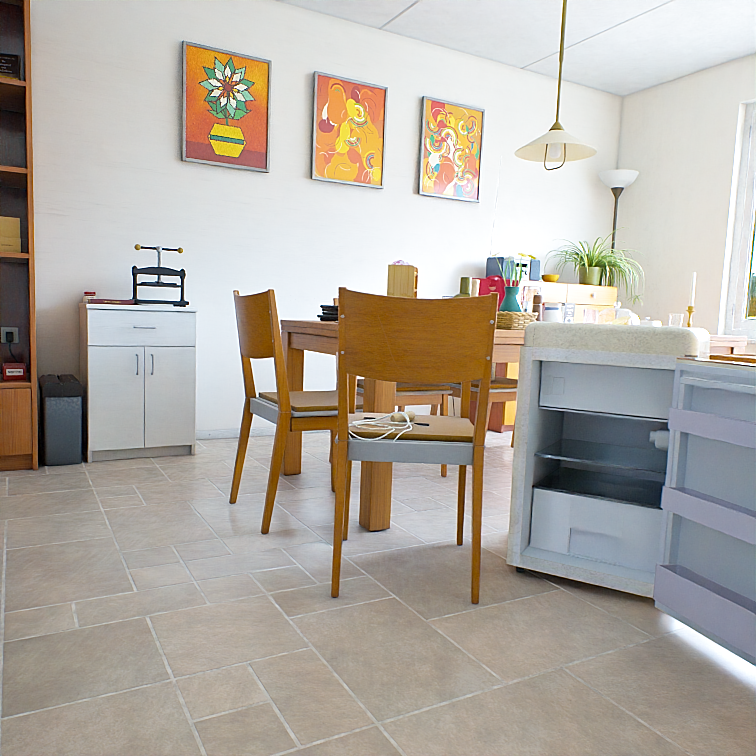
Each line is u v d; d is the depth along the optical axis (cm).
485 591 195.4
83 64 347.5
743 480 154.6
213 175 386.4
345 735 126.7
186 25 369.9
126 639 159.6
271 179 403.5
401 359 178.5
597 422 233.8
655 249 512.1
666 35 419.2
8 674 142.9
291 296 418.3
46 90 340.7
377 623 172.7
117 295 368.3
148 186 369.8
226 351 401.9
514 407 459.7
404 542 234.4
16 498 268.2
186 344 346.5
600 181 536.0
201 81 373.9
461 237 476.2
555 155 327.5
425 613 179.5
